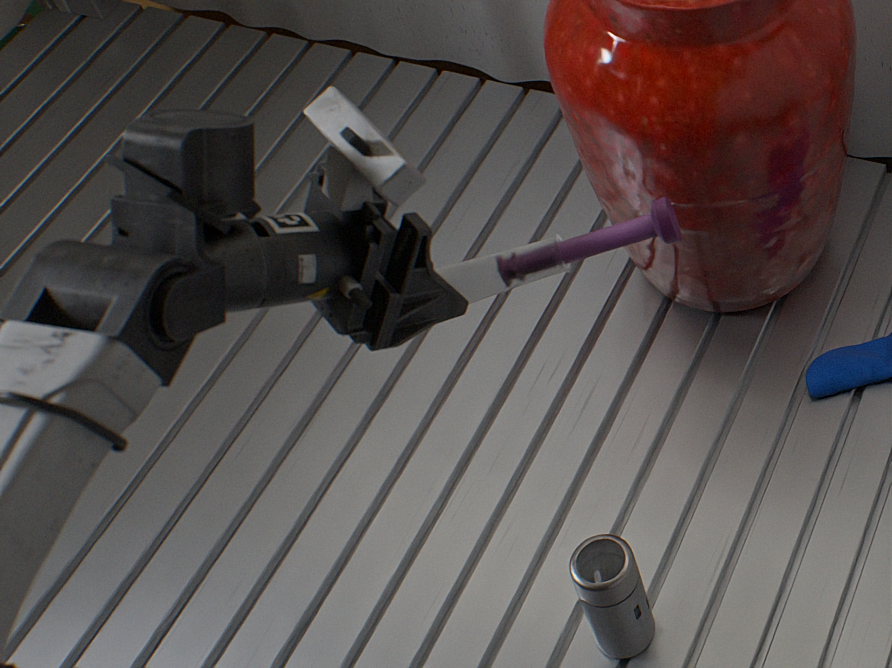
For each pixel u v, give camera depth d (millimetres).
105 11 1634
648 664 1140
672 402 1303
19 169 1487
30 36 1617
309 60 1594
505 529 1219
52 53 1599
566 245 998
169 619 1175
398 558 1202
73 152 1503
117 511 1244
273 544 1211
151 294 753
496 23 1506
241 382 1317
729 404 1300
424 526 1224
